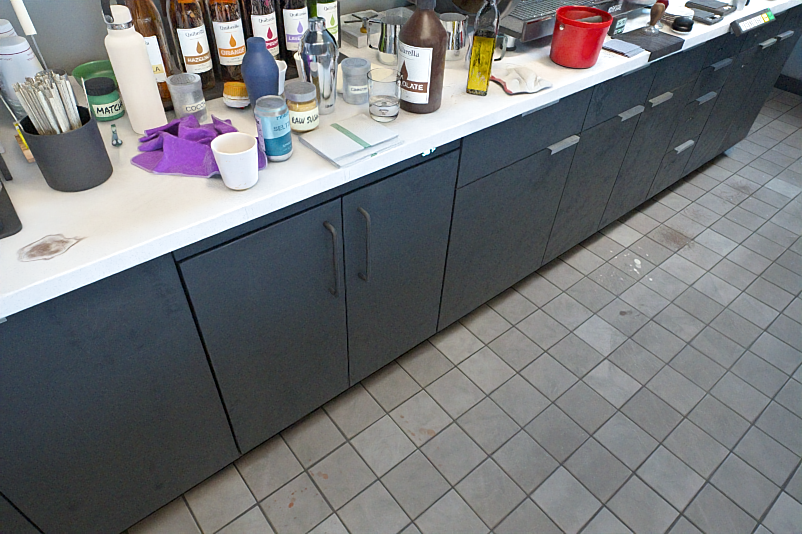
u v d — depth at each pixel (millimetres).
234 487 1507
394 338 1664
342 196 1166
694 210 2646
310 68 1159
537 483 1553
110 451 1133
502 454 1617
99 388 1021
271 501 1482
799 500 1549
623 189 2239
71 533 1195
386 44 1454
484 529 1449
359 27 1700
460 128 1251
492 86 1411
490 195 1565
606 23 1442
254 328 1213
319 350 1432
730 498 1545
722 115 2549
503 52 1489
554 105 1520
